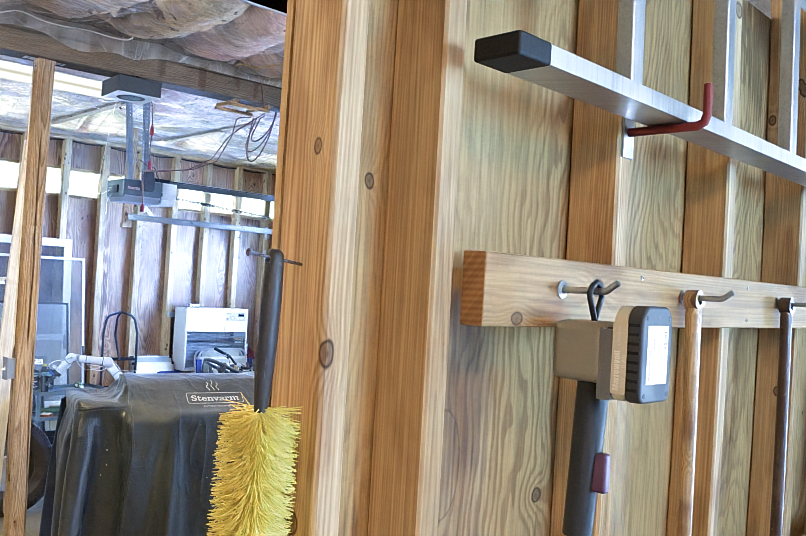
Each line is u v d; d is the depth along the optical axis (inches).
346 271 33.37
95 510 169.93
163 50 177.63
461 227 43.71
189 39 172.78
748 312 59.22
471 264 38.02
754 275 72.43
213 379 187.88
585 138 50.11
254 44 164.07
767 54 73.61
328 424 32.89
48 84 162.49
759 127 72.52
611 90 40.21
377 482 38.87
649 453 59.33
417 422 37.21
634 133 48.39
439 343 37.50
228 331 352.38
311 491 32.65
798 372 71.45
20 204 164.69
